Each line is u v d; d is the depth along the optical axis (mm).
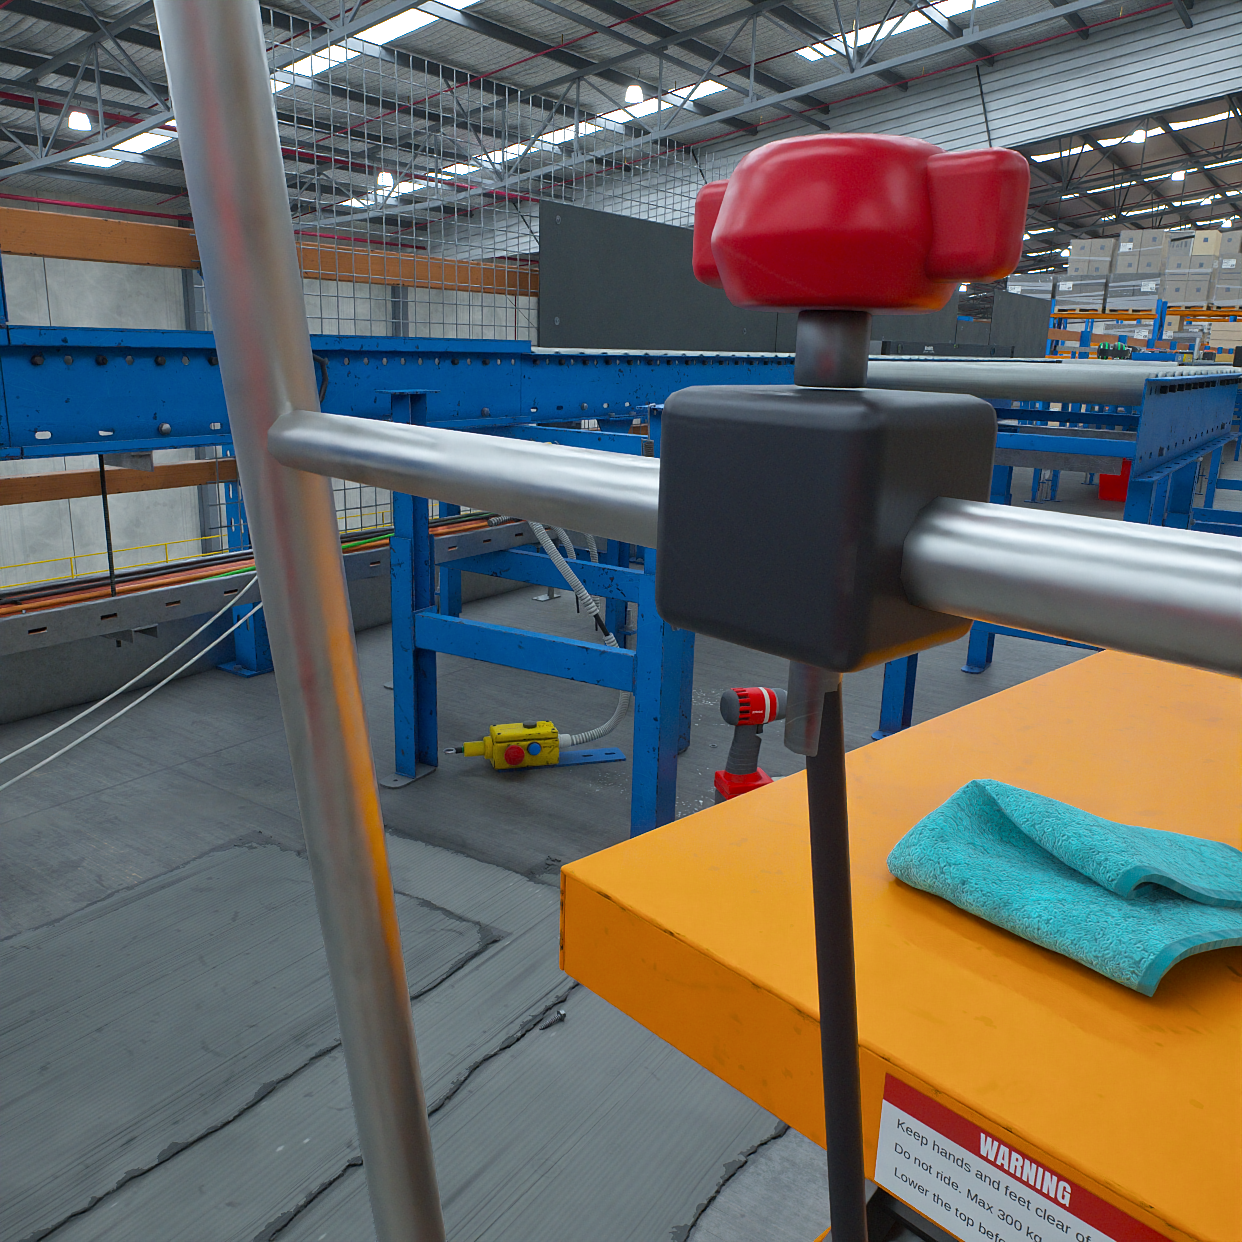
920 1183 373
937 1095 362
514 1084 1129
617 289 3285
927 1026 391
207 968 1312
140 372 1458
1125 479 5814
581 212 3077
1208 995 415
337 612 337
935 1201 369
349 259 2577
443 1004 1256
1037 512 152
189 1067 1131
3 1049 1155
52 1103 1075
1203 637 131
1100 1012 403
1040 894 449
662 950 457
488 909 1468
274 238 299
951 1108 359
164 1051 1156
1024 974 426
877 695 2449
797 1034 406
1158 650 137
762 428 162
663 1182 1003
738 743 1709
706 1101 1112
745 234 158
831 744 188
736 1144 1053
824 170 151
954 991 413
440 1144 1042
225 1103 1080
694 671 2590
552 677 2513
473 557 2244
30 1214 938
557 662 1691
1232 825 568
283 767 1946
